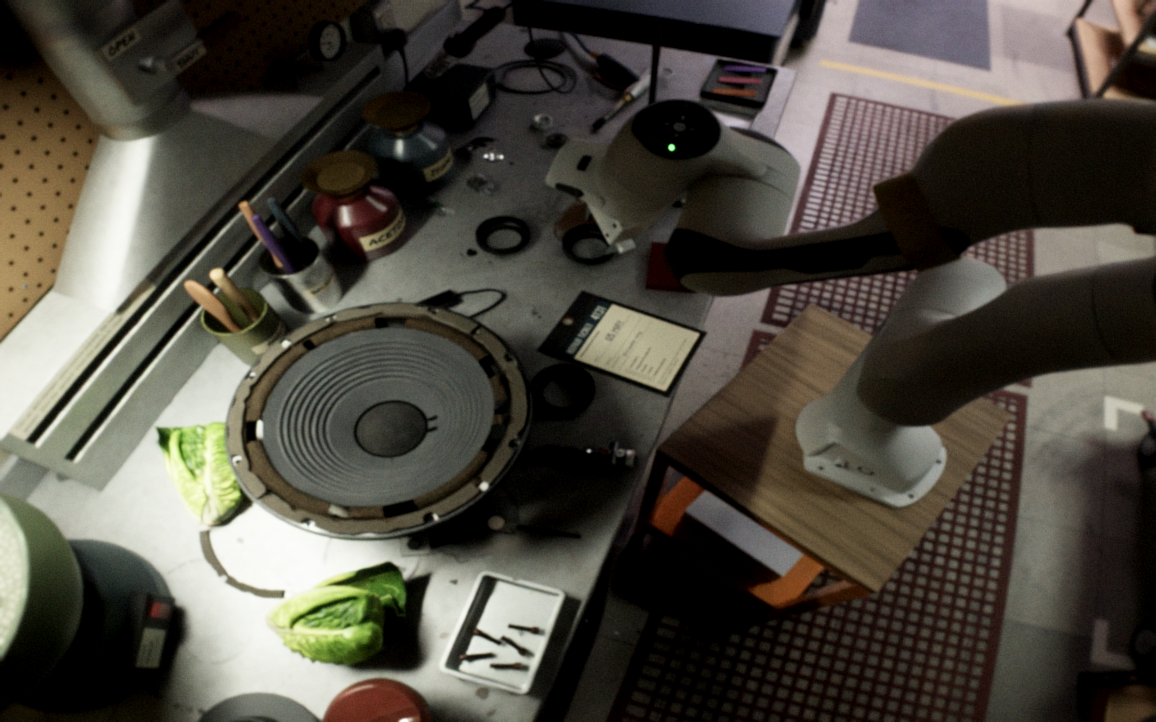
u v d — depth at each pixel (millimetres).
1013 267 2068
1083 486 1635
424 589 716
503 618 696
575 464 799
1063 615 1447
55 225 717
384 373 767
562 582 718
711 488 979
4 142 622
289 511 631
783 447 1000
